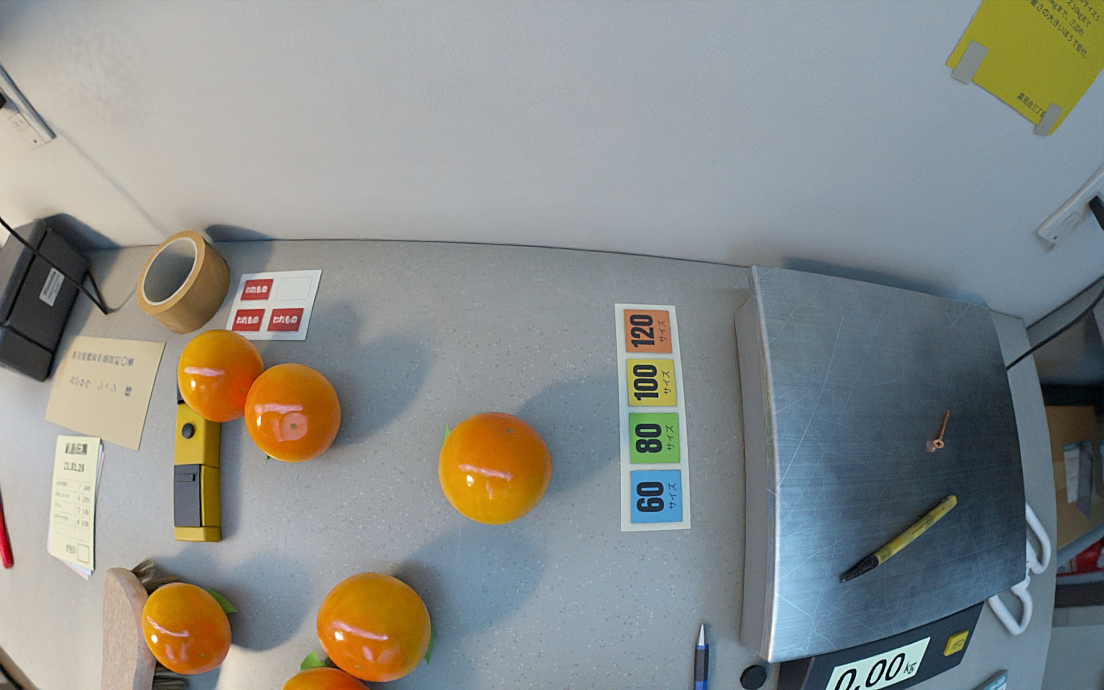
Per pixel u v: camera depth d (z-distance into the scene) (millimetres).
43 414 328
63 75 173
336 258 400
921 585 204
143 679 189
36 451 308
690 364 354
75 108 208
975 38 125
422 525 305
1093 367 460
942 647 202
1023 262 280
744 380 329
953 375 266
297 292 384
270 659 255
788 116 231
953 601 193
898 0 132
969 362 271
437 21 201
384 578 245
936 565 208
